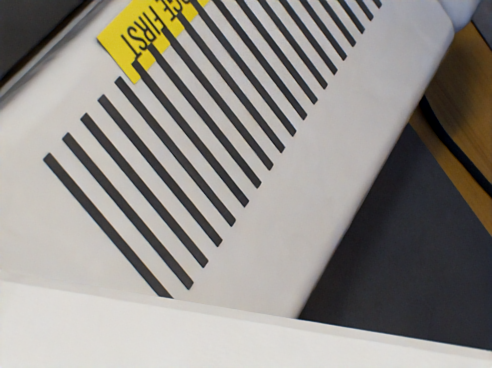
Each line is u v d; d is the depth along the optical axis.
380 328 0.565
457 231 0.639
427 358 0.110
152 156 0.415
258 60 0.475
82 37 0.419
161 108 0.427
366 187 0.503
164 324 0.107
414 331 0.584
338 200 0.484
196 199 0.425
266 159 0.459
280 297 0.441
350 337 0.112
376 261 0.580
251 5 0.483
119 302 0.110
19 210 0.368
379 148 0.516
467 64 0.789
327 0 0.523
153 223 0.407
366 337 0.113
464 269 0.632
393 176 0.613
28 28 0.464
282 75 0.483
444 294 0.612
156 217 0.408
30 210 0.371
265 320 0.113
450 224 0.636
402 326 0.578
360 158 0.504
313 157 0.481
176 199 0.418
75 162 0.390
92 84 0.407
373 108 0.522
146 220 0.405
